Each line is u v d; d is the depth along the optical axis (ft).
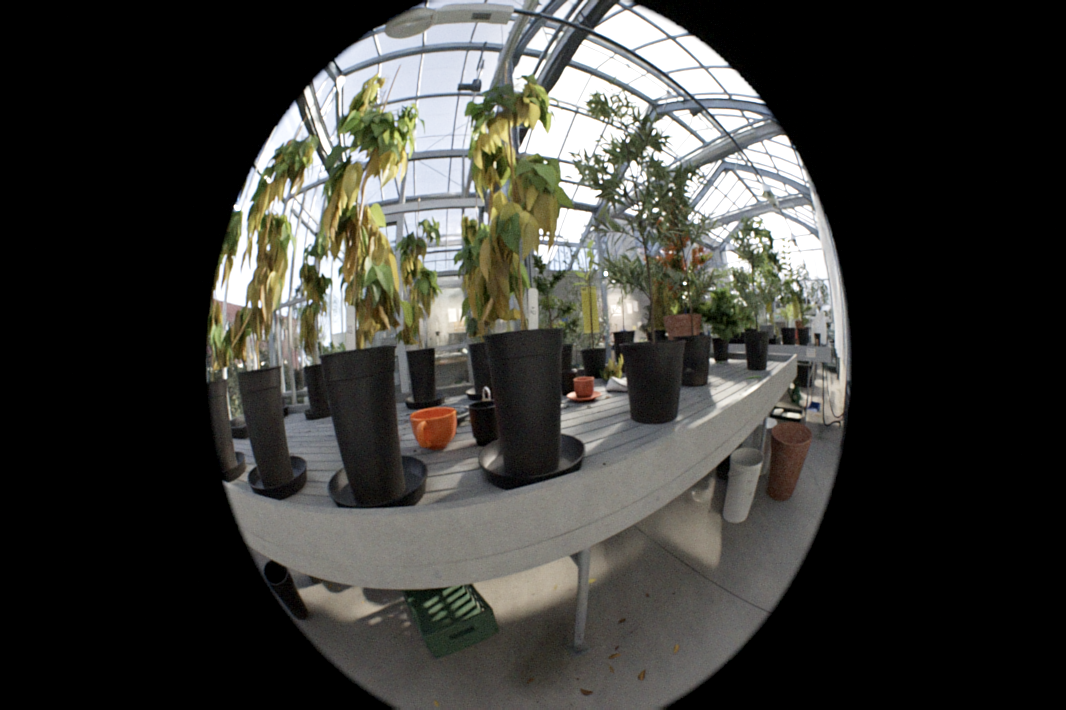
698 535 3.374
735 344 7.448
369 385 1.152
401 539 0.909
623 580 3.039
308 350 3.310
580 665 1.731
